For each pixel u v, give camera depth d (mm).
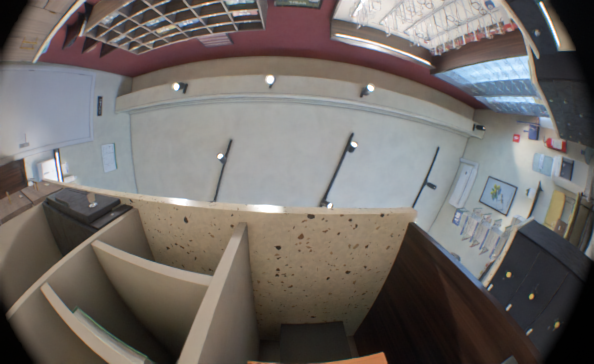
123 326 183
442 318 169
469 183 2070
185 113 2210
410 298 277
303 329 418
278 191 2554
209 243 349
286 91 1833
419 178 2538
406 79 2093
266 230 340
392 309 326
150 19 598
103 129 1599
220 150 2376
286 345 361
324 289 394
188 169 2440
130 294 201
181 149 2354
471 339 88
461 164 2431
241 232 298
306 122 2295
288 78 1791
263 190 2547
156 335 254
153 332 250
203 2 609
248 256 343
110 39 584
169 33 856
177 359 315
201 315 133
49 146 679
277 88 1822
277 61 2055
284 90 1830
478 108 2025
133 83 1994
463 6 323
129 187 2308
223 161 2199
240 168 2453
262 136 2338
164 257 366
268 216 332
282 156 2417
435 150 2403
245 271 309
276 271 372
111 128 1764
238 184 2517
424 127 2299
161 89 1750
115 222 250
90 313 114
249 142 2356
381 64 1850
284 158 2425
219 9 734
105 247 181
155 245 356
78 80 904
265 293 395
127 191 2255
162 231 343
